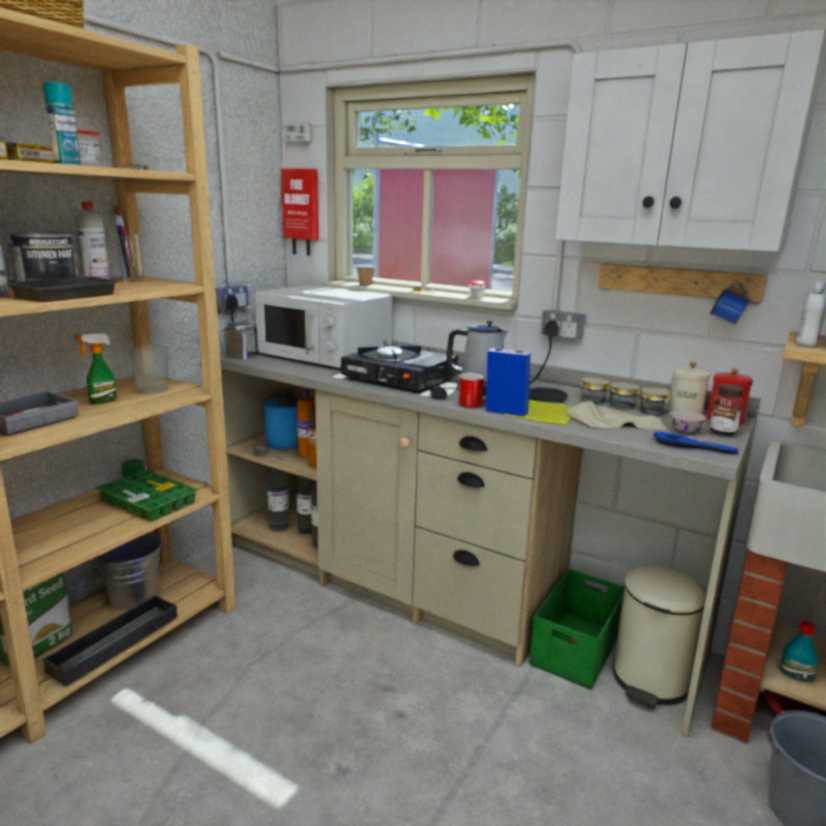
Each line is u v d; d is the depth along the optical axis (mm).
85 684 2110
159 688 2099
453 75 2333
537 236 2311
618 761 1881
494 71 2253
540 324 2387
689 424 1862
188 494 2204
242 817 1678
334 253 2855
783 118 1659
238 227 2688
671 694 2086
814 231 1889
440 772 1823
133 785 1760
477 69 2278
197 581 2502
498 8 2192
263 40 2624
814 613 2147
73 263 1907
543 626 2179
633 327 2215
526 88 2255
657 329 2175
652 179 1849
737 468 1660
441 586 2305
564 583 2448
